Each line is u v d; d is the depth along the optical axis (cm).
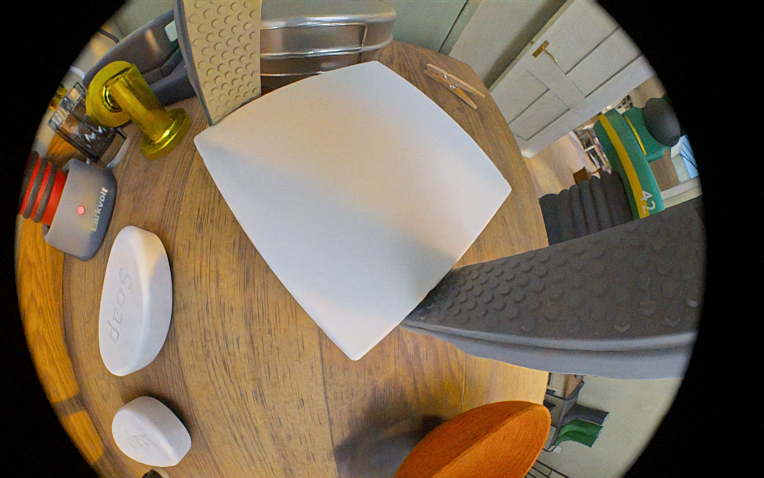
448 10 11.0
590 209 24.1
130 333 5.2
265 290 9.6
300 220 5.2
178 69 7.5
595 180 22.4
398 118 6.5
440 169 6.4
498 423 5.3
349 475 8.0
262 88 11.7
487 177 6.9
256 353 8.9
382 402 9.6
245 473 6.6
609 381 47.0
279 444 7.8
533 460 5.1
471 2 8.7
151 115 6.4
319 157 5.6
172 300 8.2
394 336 10.4
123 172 8.1
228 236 9.6
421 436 9.5
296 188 5.3
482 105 16.6
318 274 5.1
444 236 6.0
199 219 9.3
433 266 5.7
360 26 6.6
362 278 5.3
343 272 5.2
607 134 14.0
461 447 5.0
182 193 9.3
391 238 5.6
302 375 9.1
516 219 13.9
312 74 9.5
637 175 8.7
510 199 14.2
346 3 6.3
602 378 54.6
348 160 5.8
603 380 52.9
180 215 9.1
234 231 9.7
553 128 99.5
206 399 7.5
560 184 170.9
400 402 9.7
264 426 8.0
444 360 10.7
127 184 8.2
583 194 25.7
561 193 33.1
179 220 9.0
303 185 5.4
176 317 8.1
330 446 8.4
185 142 9.8
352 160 5.8
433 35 15.9
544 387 12.1
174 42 5.3
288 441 8.0
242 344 8.8
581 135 294.1
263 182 5.2
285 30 5.7
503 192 7.0
